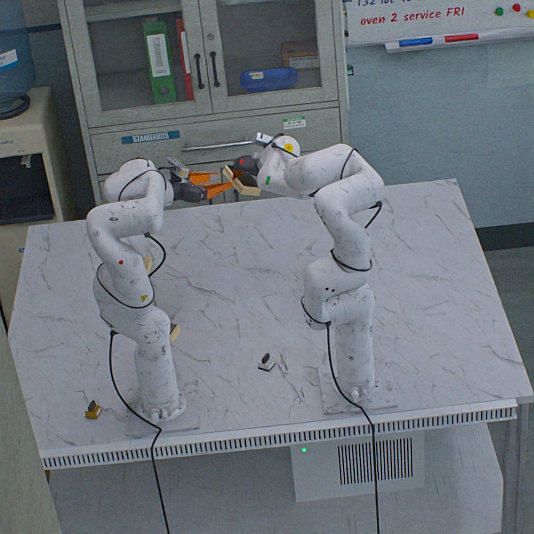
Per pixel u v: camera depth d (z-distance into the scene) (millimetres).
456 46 4483
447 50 4491
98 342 3427
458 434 3779
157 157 4181
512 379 3119
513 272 4863
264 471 3732
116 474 3784
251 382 3217
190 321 3466
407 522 3495
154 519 3606
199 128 4126
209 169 4218
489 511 3494
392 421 3043
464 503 3532
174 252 3769
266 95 4068
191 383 3221
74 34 3911
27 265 3793
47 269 3762
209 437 3059
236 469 3752
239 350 3335
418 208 3840
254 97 4070
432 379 3153
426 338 3296
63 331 3486
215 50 3967
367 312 2971
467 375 3151
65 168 4579
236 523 3561
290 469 3728
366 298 2961
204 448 3063
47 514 888
